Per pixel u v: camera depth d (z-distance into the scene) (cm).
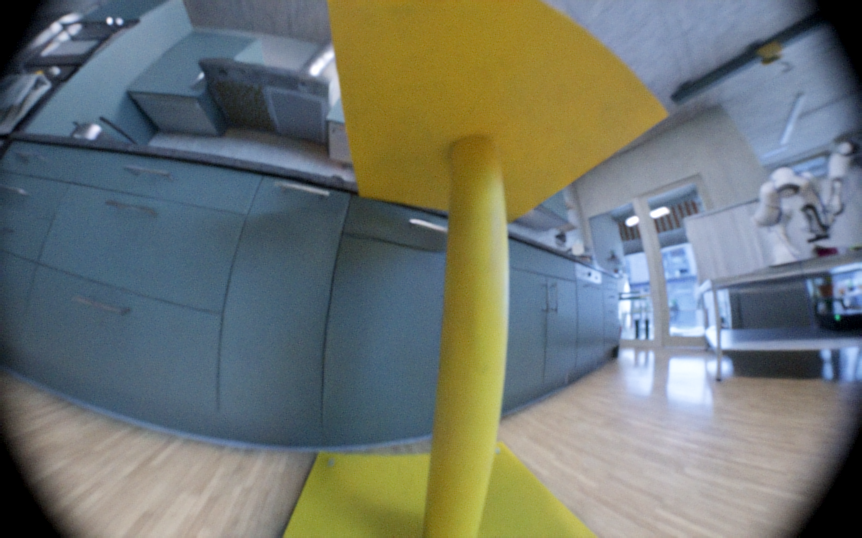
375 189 51.9
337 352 46.5
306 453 38.0
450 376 22.6
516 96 22.5
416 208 65.8
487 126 29.1
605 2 62.9
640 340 168.4
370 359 49.9
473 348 22.3
